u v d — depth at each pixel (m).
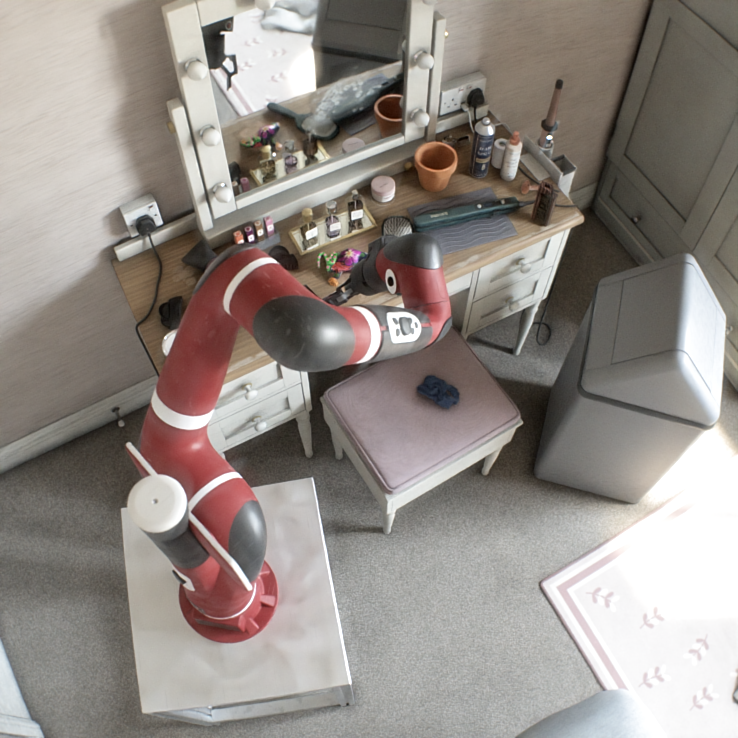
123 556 2.293
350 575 2.266
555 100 1.860
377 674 2.121
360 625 2.192
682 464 2.416
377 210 1.957
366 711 2.069
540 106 2.271
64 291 1.922
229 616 1.427
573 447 2.130
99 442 2.479
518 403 2.533
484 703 2.073
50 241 1.756
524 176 2.013
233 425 1.995
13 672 2.103
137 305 1.827
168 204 1.866
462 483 2.402
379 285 1.493
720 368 1.831
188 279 1.861
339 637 1.501
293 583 1.556
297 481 1.664
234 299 1.079
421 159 1.958
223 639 1.489
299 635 1.503
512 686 2.094
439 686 2.101
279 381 1.907
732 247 2.247
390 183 1.948
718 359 1.826
